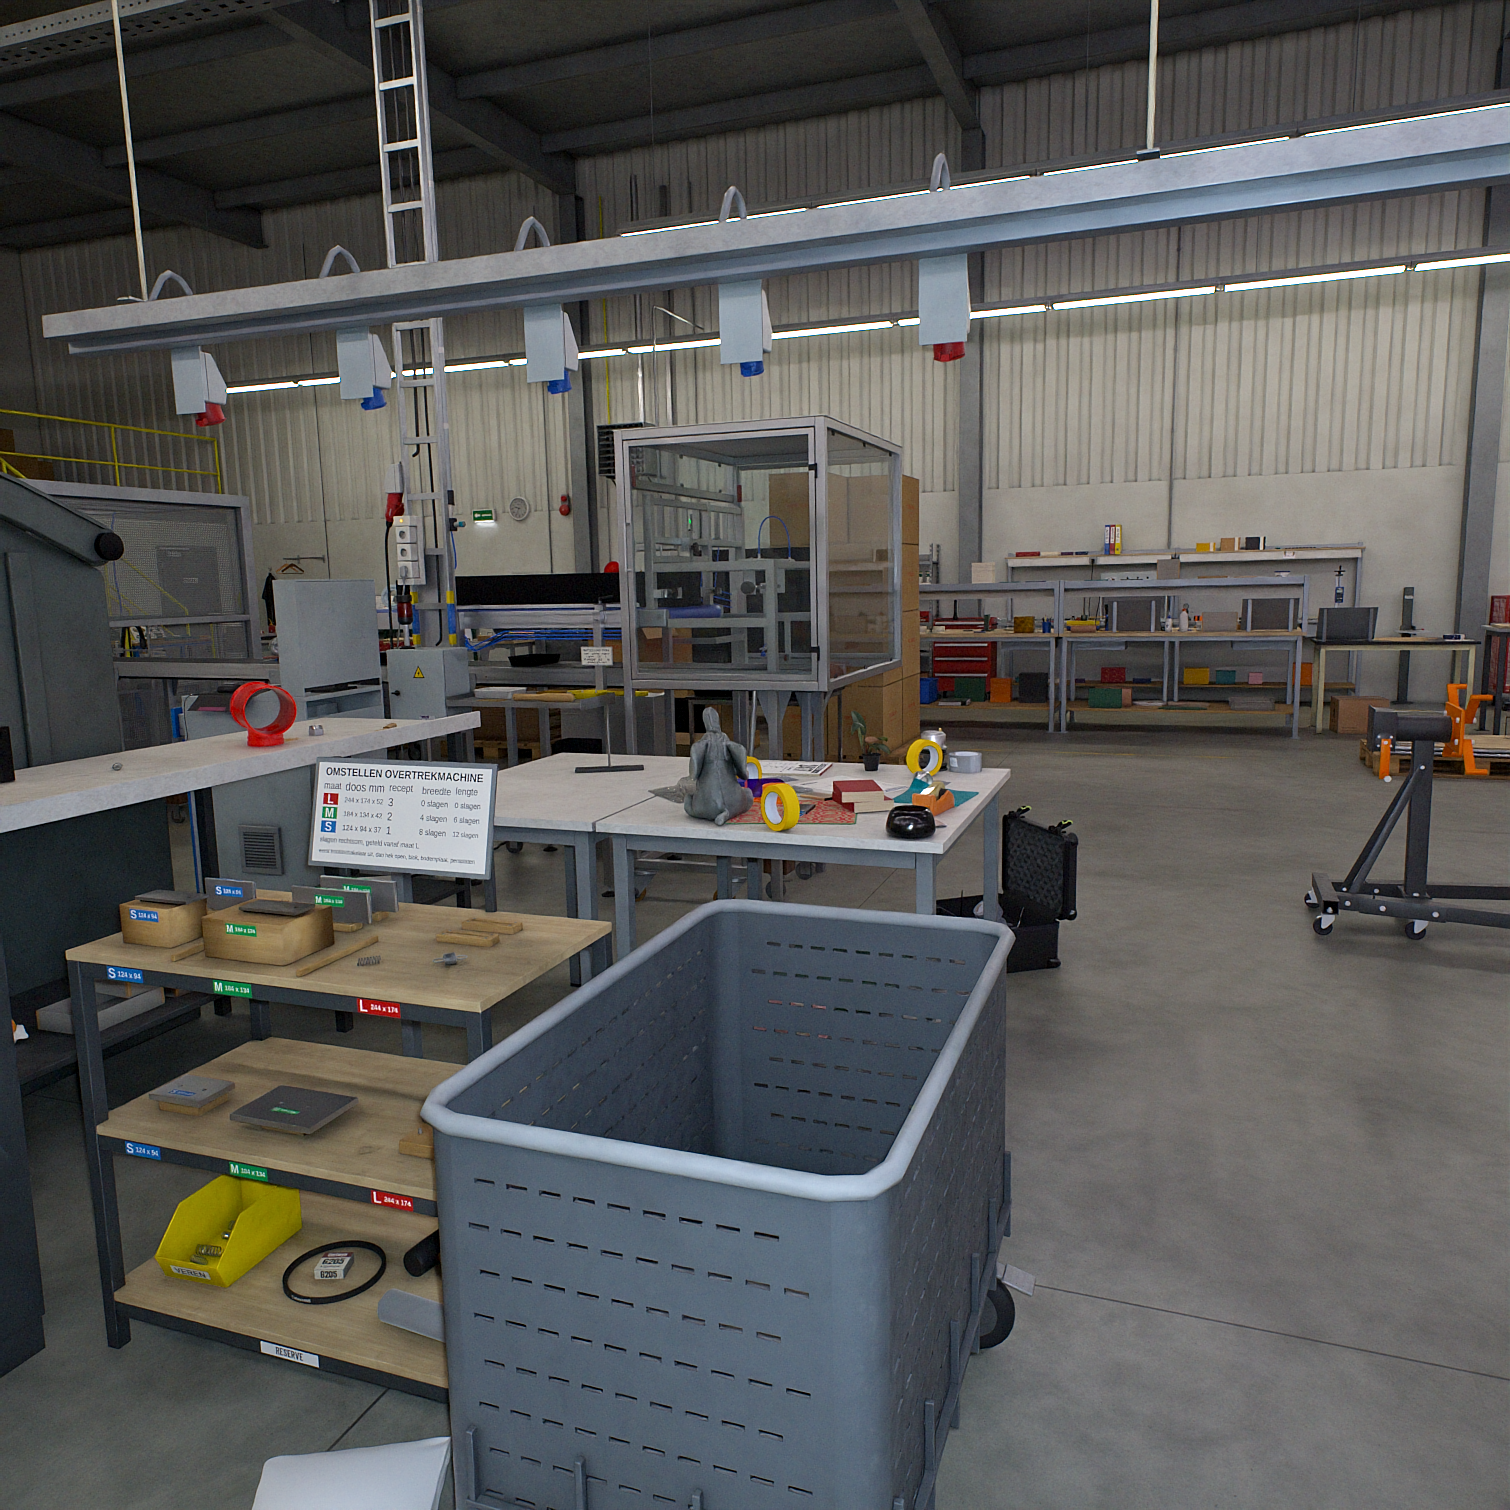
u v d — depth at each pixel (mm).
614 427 14208
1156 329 12461
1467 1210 2634
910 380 13463
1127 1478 1881
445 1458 1885
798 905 2335
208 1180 2892
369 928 2241
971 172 7715
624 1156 1352
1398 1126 3029
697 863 5155
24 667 3522
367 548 16478
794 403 13956
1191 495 12539
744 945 2387
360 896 2212
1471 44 11141
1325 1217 2615
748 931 2379
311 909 2111
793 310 13797
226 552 7996
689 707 7150
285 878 4822
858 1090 2342
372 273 2728
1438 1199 2681
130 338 3103
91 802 2845
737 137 13768
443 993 1875
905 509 8816
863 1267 1292
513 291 2681
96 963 2132
